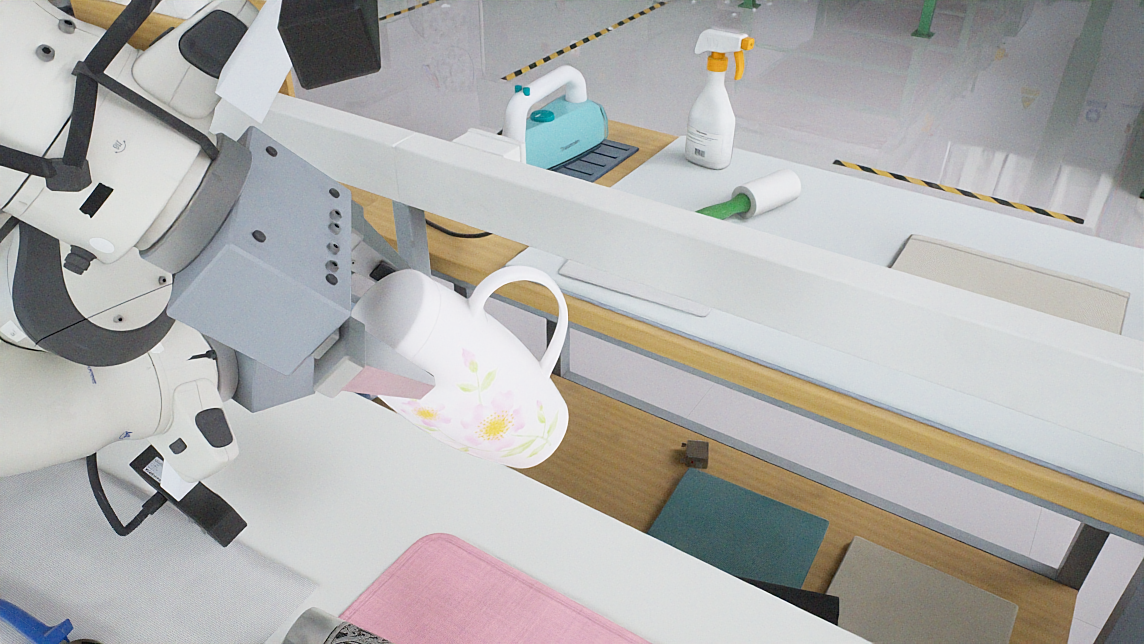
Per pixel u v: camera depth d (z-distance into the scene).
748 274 0.880
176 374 0.644
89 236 0.360
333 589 0.713
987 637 1.422
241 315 0.384
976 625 1.441
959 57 4.469
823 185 1.414
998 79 4.200
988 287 1.147
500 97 3.974
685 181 1.424
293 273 0.381
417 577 0.719
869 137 3.612
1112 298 1.129
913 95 4.016
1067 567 1.514
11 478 0.812
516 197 1.006
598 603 0.702
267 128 1.204
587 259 0.992
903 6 5.254
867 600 1.483
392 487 0.807
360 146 1.114
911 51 4.545
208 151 0.370
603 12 5.117
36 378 0.575
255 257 0.368
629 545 0.752
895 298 0.803
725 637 0.677
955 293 0.807
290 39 0.303
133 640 0.671
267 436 0.863
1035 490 0.903
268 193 0.409
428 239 1.289
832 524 1.647
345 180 1.164
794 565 1.542
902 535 1.625
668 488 1.722
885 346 0.833
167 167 0.355
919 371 0.825
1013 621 1.446
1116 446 0.910
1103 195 3.183
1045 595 1.514
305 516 0.777
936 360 0.810
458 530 0.765
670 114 3.811
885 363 0.842
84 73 0.327
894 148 3.521
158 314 0.546
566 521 0.774
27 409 0.565
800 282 0.850
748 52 4.518
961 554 1.588
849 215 1.330
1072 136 3.631
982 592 1.494
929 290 0.811
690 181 1.425
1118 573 1.774
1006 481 0.916
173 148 0.356
